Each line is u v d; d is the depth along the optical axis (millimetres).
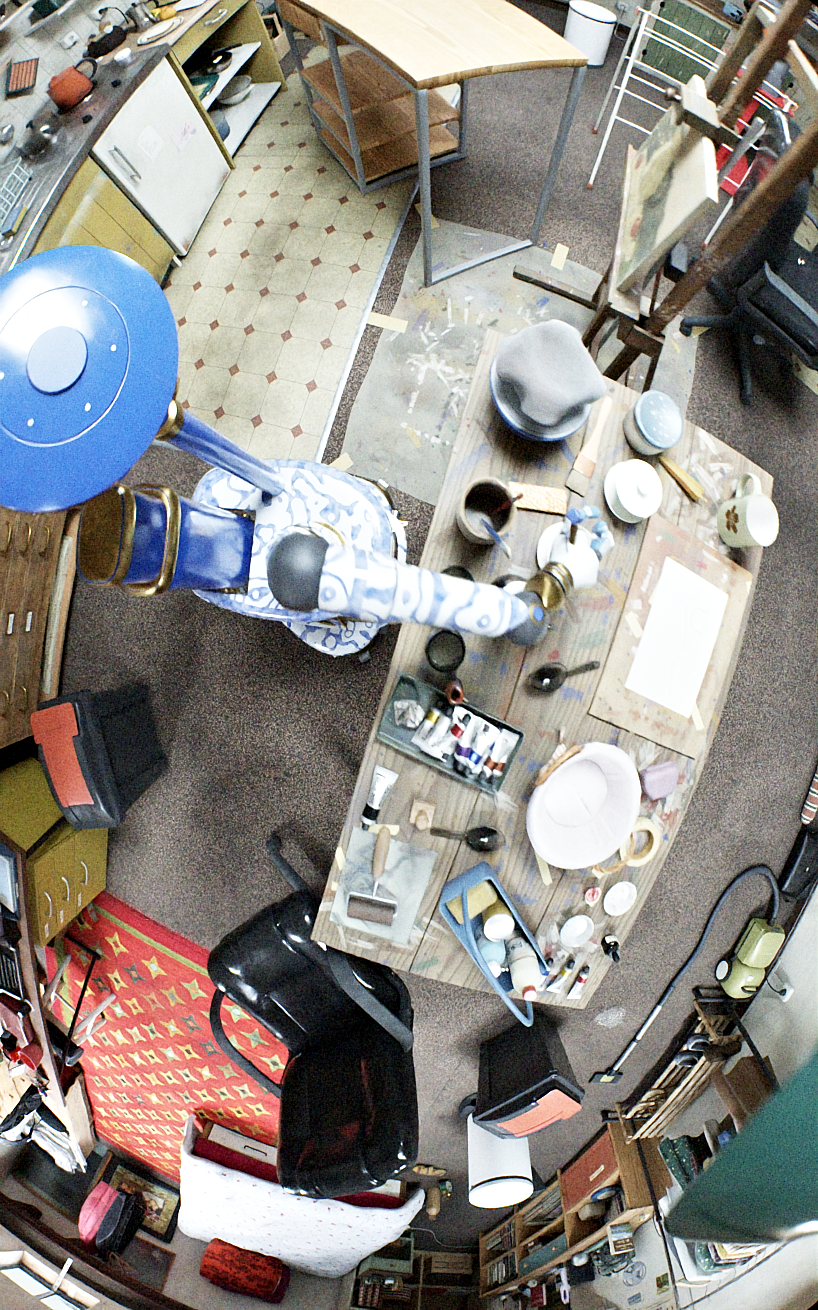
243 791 1857
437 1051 1940
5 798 1526
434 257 1561
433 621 655
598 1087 1914
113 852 1962
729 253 478
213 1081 2108
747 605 908
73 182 840
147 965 2028
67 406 380
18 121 666
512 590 834
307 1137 1032
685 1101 1572
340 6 563
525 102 1388
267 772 1838
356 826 1037
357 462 1682
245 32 990
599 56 1174
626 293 792
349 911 1010
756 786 1674
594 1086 1914
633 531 919
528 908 1027
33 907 1349
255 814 1864
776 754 1650
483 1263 1871
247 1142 2115
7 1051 1289
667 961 1795
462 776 989
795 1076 93
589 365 705
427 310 1593
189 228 1521
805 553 1544
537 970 887
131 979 2056
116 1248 1390
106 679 1863
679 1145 1270
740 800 1687
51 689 1798
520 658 969
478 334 1589
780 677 1615
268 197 1571
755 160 696
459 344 1599
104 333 384
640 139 1351
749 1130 96
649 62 1121
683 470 892
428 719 977
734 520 822
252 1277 1678
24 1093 1764
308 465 1118
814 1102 79
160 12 577
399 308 1601
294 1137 1035
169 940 1987
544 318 1556
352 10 565
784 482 1522
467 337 1594
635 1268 899
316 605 630
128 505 637
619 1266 1113
